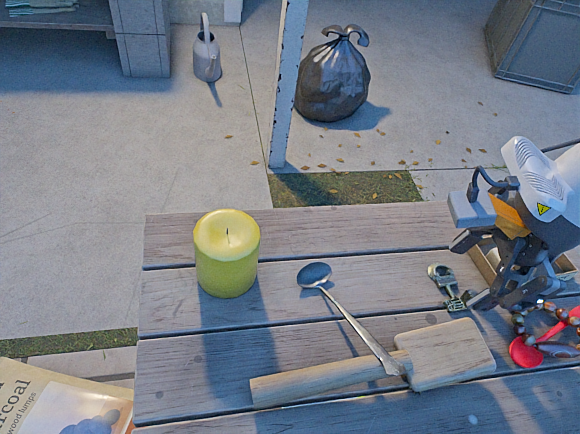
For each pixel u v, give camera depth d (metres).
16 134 1.486
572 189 0.364
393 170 1.608
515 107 2.001
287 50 1.186
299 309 0.489
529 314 0.522
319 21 2.323
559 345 0.470
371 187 1.532
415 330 0.446
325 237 0.560
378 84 1.984
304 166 1.554
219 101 1.751
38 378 0.923
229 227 0.454
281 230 0.558
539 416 0.442
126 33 1.642
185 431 0.393
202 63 1.764
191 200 1.390
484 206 0.397
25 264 1.169
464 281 0.543
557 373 0.476
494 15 2.420
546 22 1.925
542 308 0.519
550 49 2.006
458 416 0.432
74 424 0.860
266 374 0.436
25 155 1.428
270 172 1.519
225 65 1.929
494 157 1.735
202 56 1.743
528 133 1.875
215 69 1.800
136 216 1.321
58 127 1.534
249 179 1.484
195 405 0.409
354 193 1.504
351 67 1.591
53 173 1.392
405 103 1.909
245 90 1.823
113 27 1.626
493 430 0.427
